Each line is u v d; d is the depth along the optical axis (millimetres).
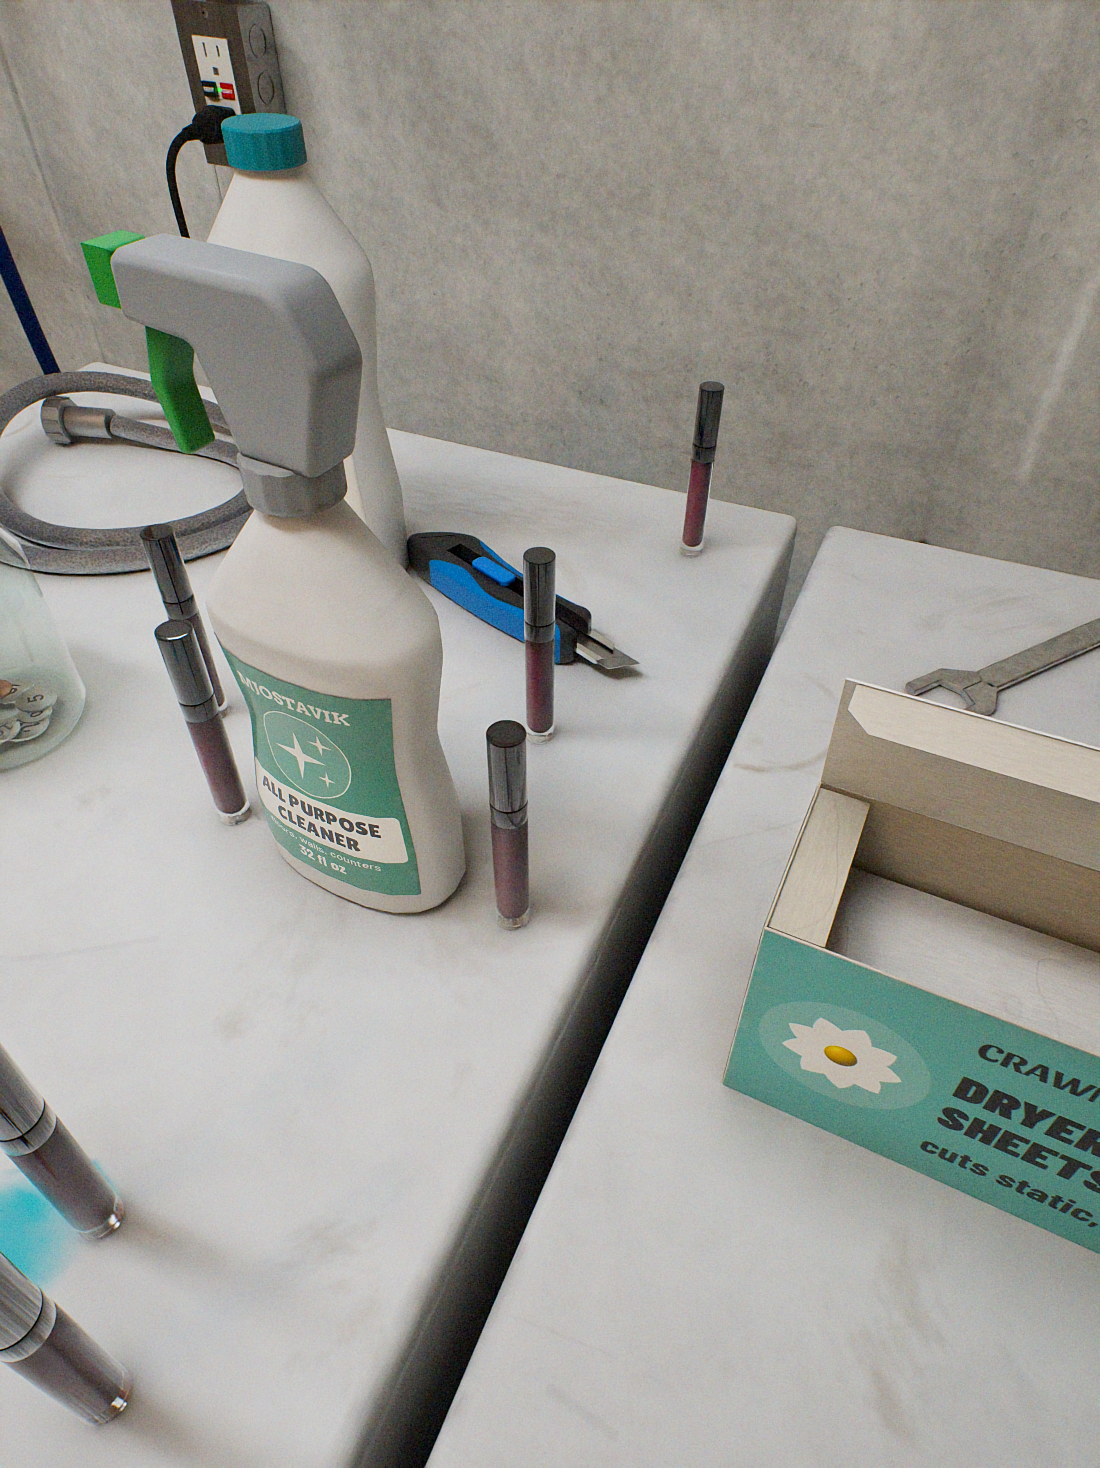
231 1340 324
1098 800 269
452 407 941
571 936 441
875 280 719
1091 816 306
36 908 451
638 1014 412
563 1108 486
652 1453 302
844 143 674
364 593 339
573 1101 510
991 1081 312
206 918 447
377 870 424
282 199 494
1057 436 737
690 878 466
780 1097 375
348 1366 318
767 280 749
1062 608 632
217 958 431
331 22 763
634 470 902
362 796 396
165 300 294
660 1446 304
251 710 401
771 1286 336
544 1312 330
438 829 417
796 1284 337
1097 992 340
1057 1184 331
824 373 776
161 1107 381
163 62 841
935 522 817
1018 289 687
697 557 675
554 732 541
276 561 335
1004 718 553
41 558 642
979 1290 337
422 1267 340
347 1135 373
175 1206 354
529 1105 406
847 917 362
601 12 684
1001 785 312
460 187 802
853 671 583
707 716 567
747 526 706
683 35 673
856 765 341
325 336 286
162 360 319
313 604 337
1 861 471
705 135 705
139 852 475
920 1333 327
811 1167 366
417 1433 382
